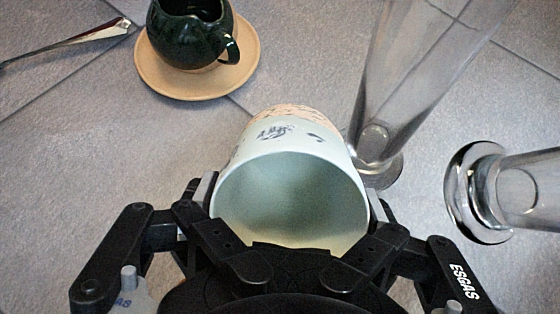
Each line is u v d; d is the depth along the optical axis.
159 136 0.366
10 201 0.332
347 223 0.204
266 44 0.423
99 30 0.403
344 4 0.455
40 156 0.353
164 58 0.359
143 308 0.122
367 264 0.135
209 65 0.365
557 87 0.409
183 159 0.356
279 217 0.238
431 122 0.383
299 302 0.086
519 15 0.456
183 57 0.348
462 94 0.400
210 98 0.372
